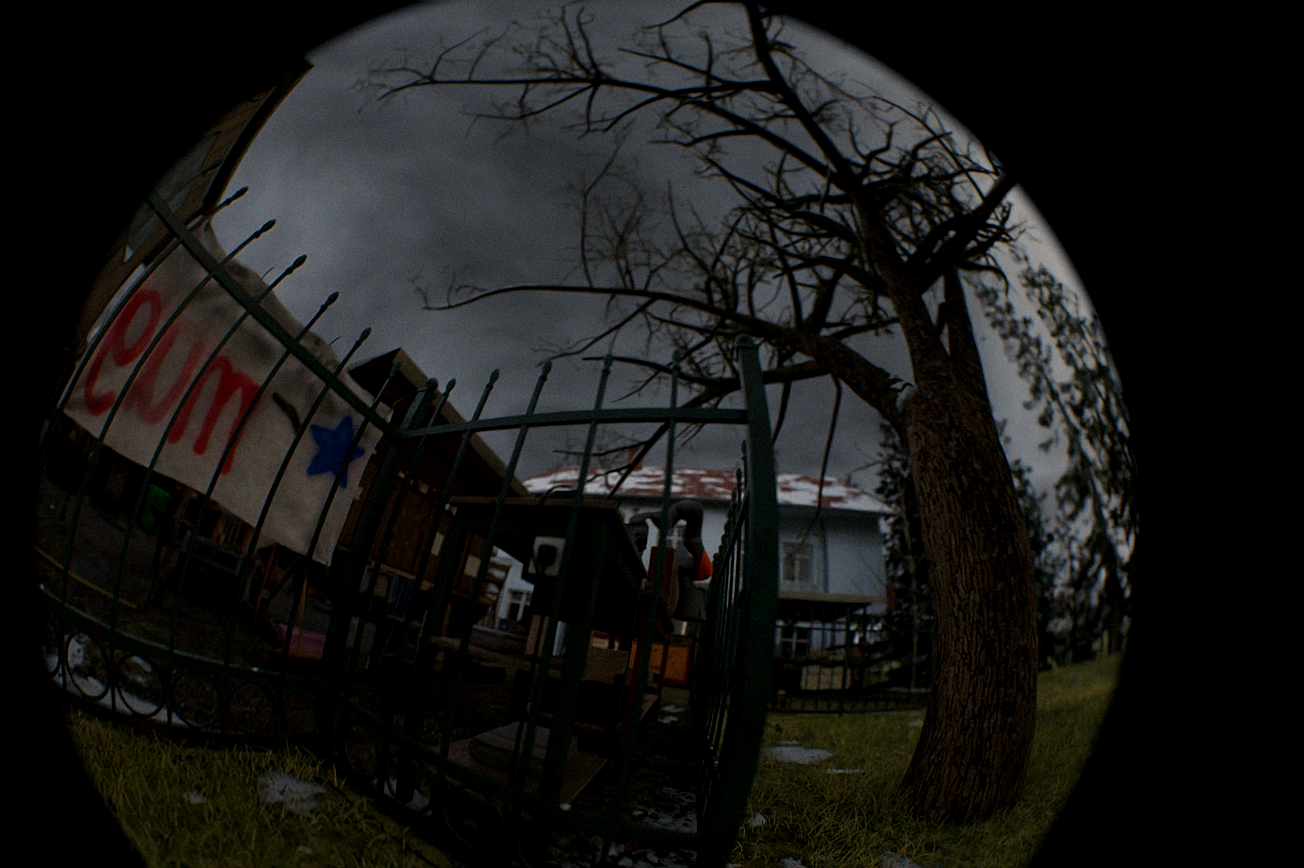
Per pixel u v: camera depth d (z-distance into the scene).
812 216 1.308
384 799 0.563
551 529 0.824
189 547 0.399
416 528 2.823
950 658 0.688
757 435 0.621
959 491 0.771
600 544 0.762
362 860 0.352
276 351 0.600
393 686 0.673
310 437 0.798
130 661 0.296
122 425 0.191
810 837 0.584
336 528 0.895
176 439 0.372
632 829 0.433
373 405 0.912
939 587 0.856
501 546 1.133
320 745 0.669
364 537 0.921
